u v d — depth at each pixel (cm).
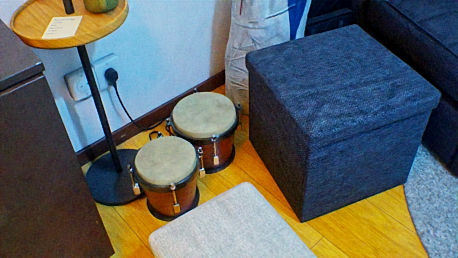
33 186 80.7
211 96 137.2
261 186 132.9
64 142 80.8
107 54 129.4
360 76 112.4
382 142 111.2
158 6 133.8
